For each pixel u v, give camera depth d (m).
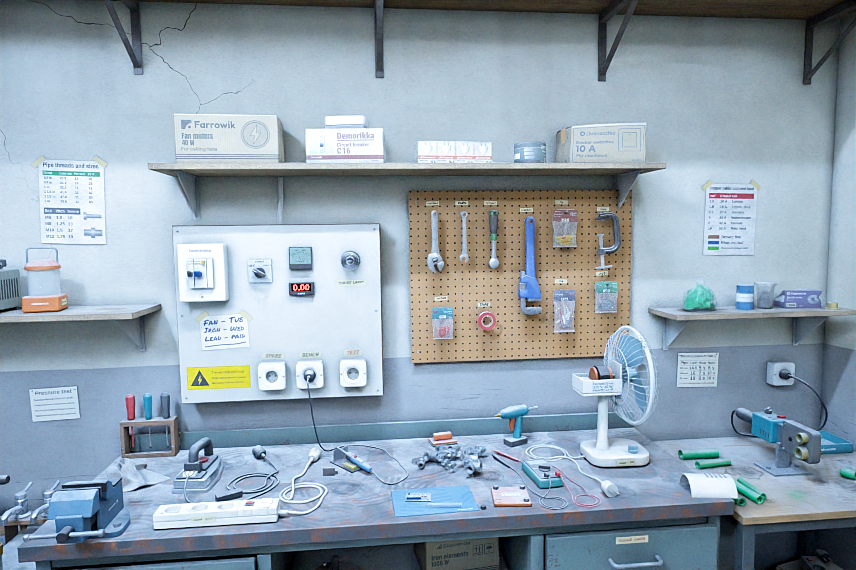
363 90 1.934
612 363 1.813
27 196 1.854
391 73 1.939
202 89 1.880
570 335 2.063
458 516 1.464
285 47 1.896
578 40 1.994
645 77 2.031
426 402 2.054
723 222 2.107
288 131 1.921
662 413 2.153
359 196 1.964
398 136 1.960
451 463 1.716
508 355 2.045
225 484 1.671
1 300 1.728
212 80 1.881
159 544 1.379
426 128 1.967
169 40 1.857
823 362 2.198
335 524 1.431
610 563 1.506
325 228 1.854
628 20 1.814
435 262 1.928
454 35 1.949
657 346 2.127
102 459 1.953
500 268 2.014
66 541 1.267
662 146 2.060
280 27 1.888
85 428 1.938
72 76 1.836
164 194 1.897
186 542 1.386
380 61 1.889
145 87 1.862
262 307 1.856
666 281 2.107
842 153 2.088
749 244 2.125
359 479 1.693
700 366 2.148
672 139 2.062
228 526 1.428
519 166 1.791
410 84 1.948
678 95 2.049
